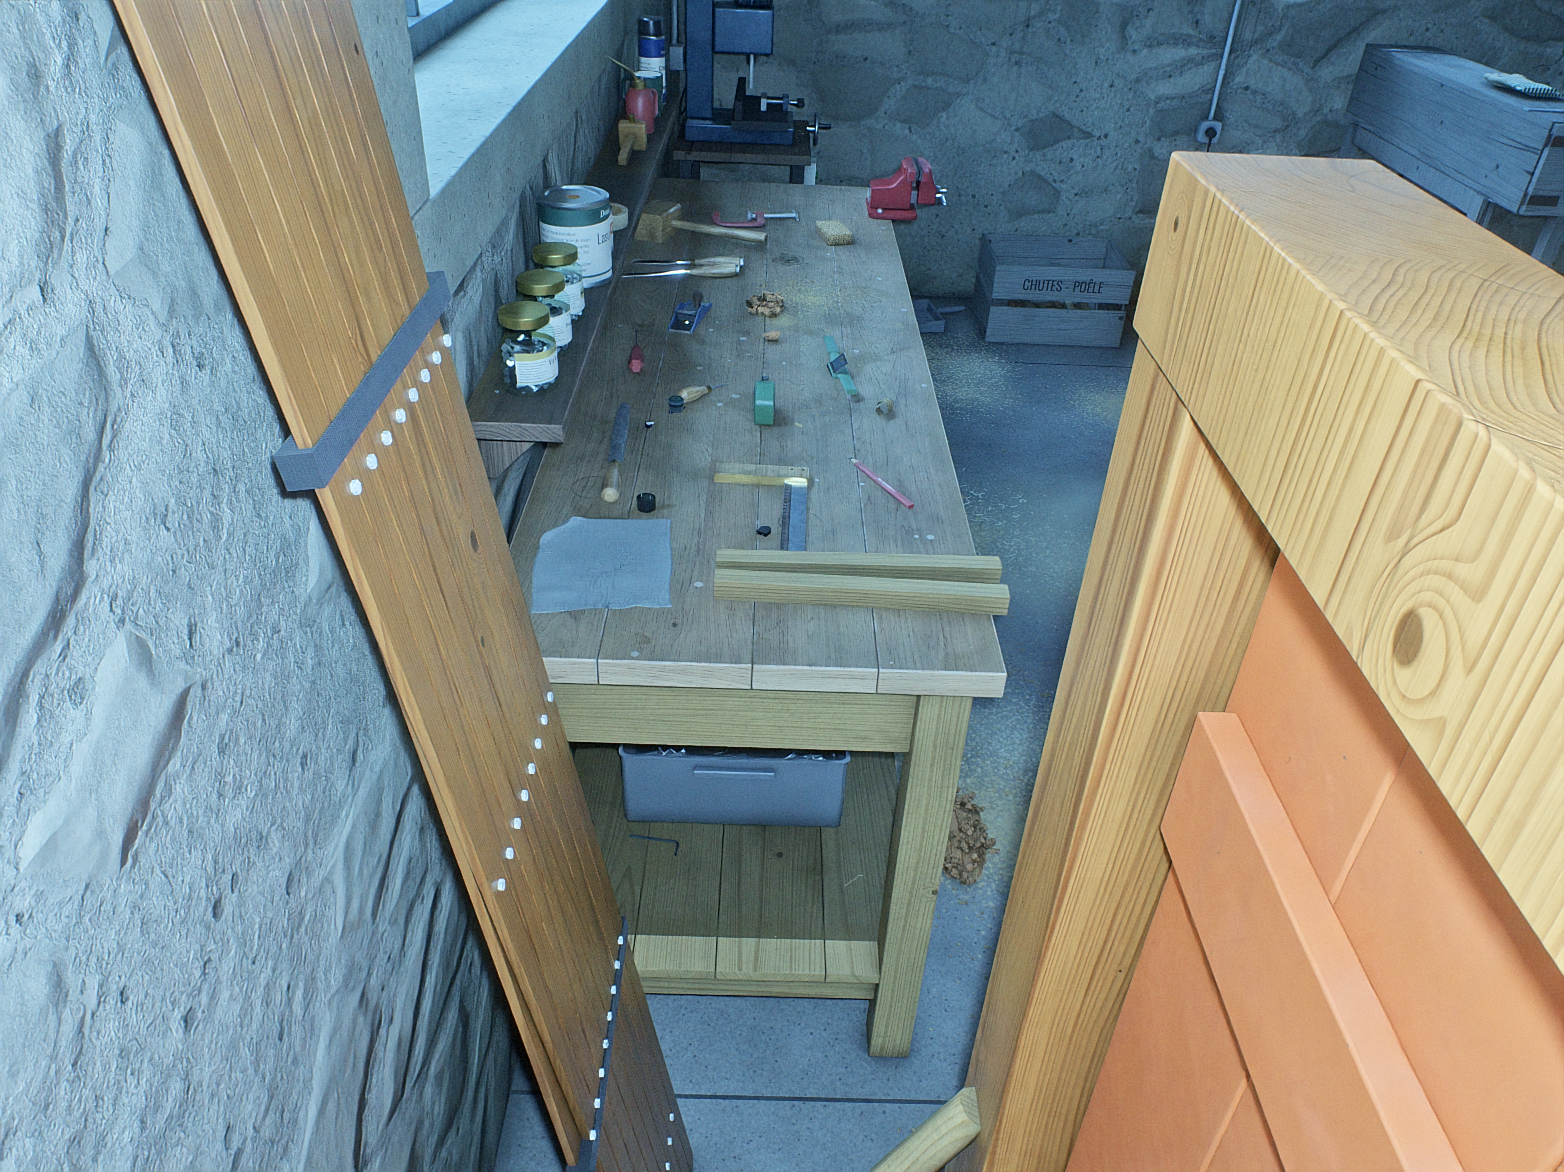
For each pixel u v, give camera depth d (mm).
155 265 700
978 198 4800
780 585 1534
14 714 581
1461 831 415
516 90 1719
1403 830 452
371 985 1157
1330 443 387
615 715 1553
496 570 1058
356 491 762
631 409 2016
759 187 3202
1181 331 529
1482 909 402
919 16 4406
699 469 1847
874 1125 1863
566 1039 1154
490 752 997
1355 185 512
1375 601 355
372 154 850
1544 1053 368
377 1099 1190
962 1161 994
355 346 788
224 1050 832
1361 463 366
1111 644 632
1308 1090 476
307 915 981
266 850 893
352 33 830
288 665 922
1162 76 4529
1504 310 385
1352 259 423
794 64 4503
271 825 900
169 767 739
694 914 1927
